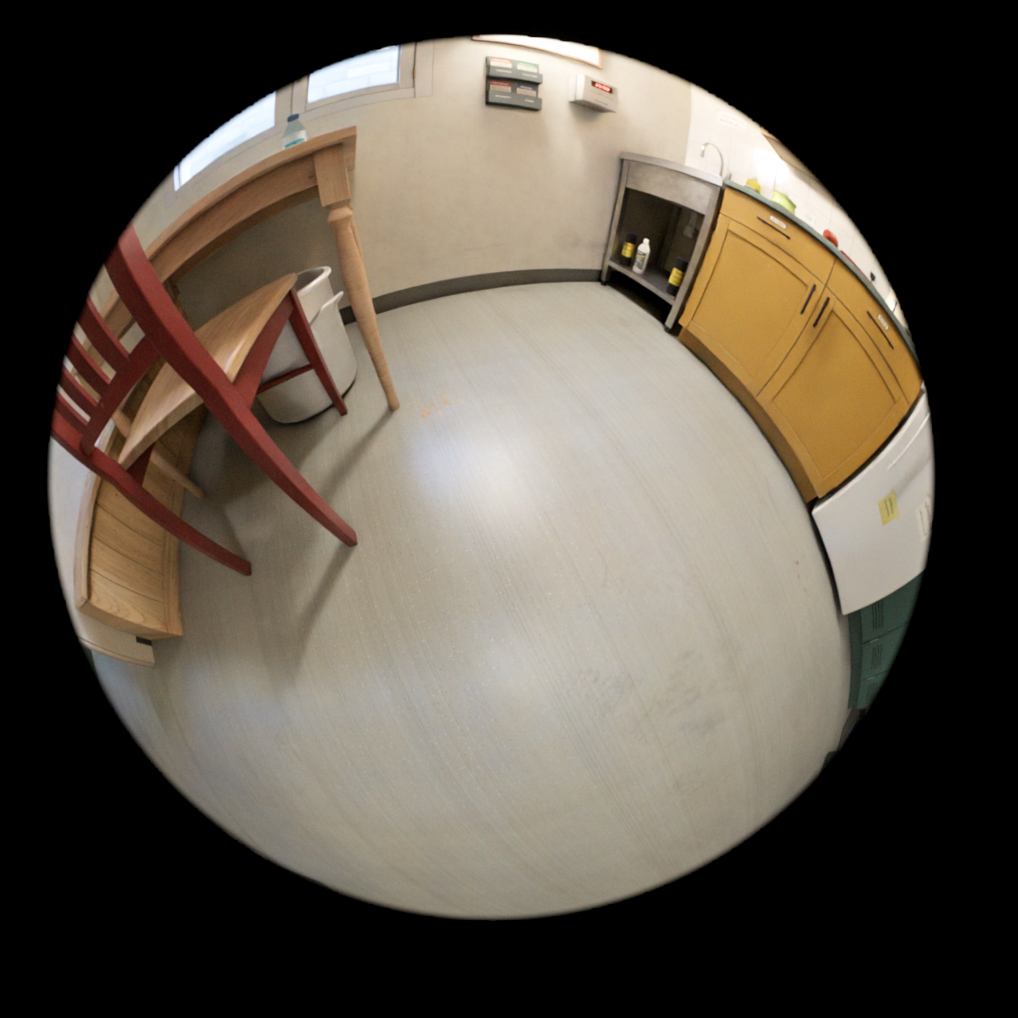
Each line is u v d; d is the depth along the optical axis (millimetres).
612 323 1055
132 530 288
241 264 528
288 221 508
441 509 619
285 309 383
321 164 166
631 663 448
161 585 359
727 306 680
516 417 752
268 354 325
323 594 510
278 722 330
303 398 664
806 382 476
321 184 204
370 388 813
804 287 300
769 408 684
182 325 116
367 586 527
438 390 802
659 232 1040
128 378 83
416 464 675
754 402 787
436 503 626
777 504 622
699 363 966
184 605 419
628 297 1248
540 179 708
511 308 1071
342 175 207
